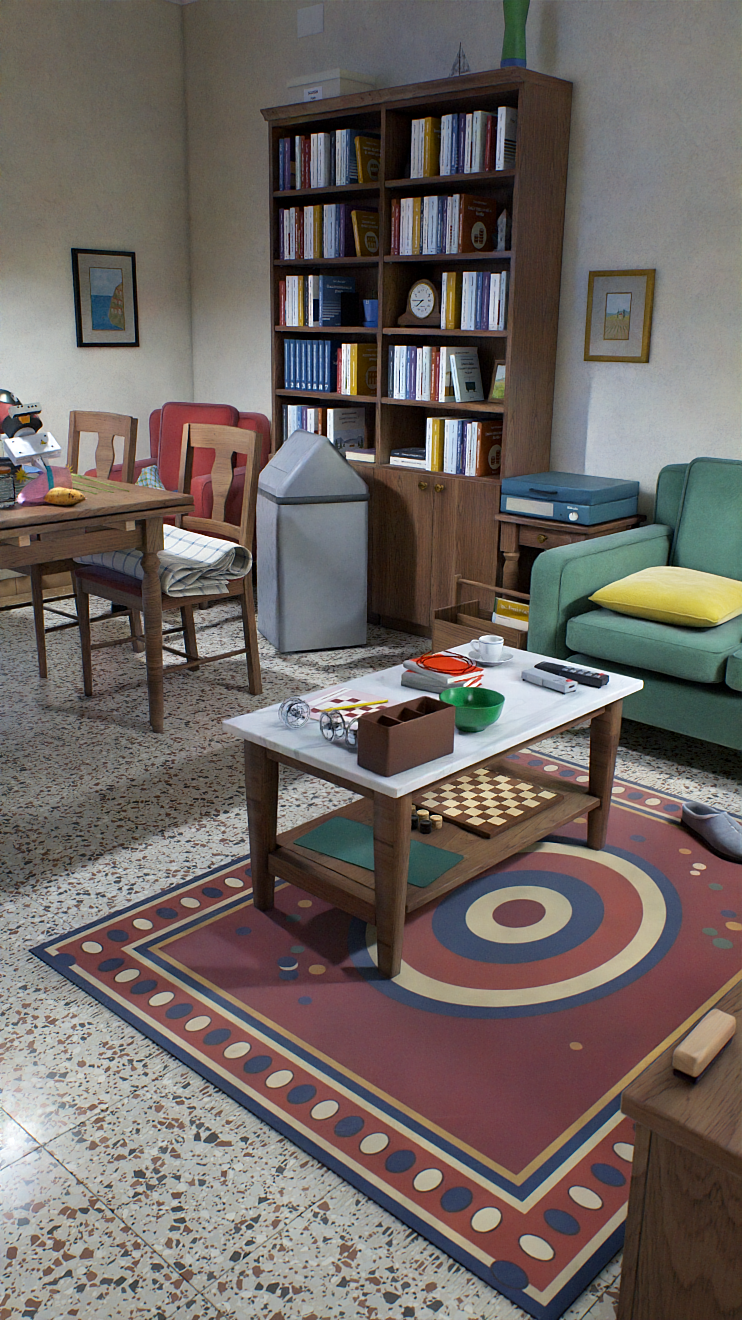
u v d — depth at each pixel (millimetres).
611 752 2674
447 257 4096
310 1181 1688
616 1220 1617
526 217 3890
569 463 4266
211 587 3528
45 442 3168
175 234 5448
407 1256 1556
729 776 3232
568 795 2708
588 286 4026
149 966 2232
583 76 3904
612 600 3240
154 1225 1602
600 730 2657
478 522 4214
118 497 3238
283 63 4852
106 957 2261
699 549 3648
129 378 5425
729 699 3047
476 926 2398
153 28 5128
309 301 4640
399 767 2072
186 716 3650
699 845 2788
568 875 2626
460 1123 1808
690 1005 2132
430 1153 1742
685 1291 1161
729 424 3796
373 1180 1685
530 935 2367
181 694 3862
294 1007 2106
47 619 4788
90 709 3701
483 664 2739
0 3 4589
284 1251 1561
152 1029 2035
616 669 3284
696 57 3620
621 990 2176
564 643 3407
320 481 4181
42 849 2725
